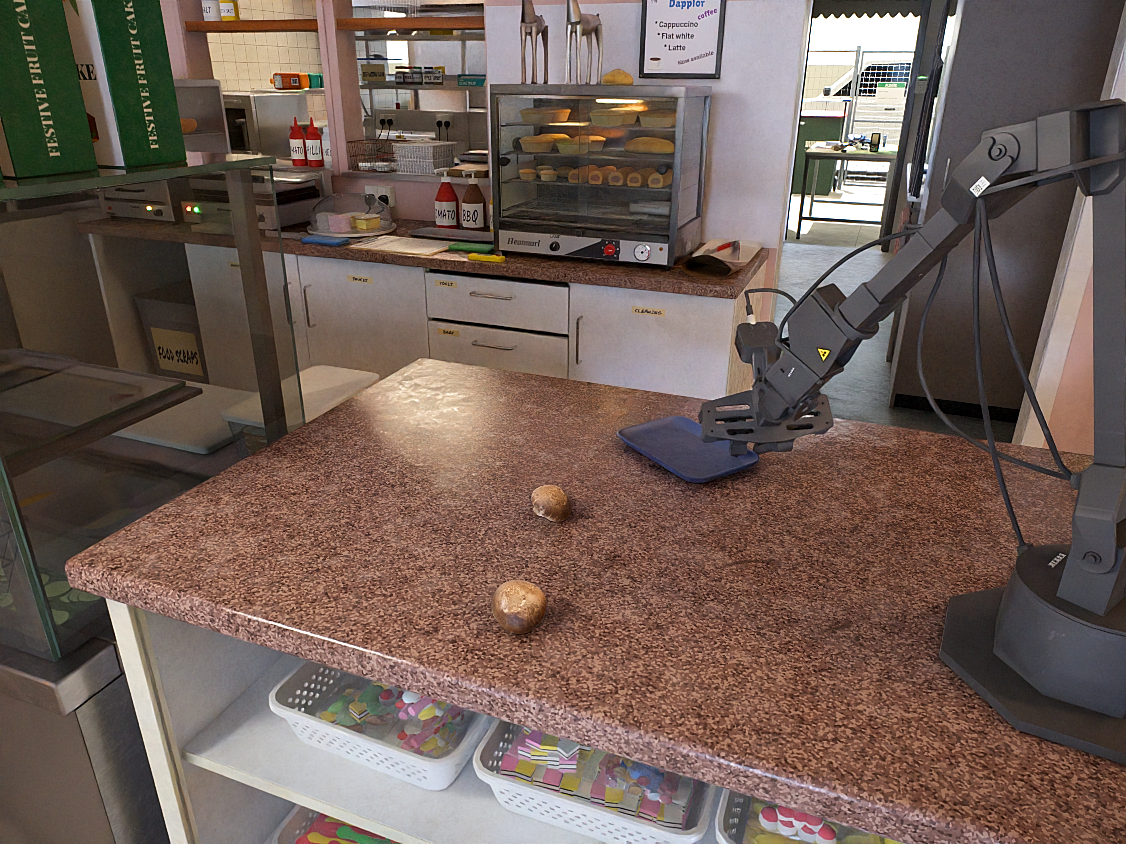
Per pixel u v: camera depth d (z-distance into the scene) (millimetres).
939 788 550
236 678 1009
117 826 940
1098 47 2962
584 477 973
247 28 3106
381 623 710
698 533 856
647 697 629
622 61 2622
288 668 1064
